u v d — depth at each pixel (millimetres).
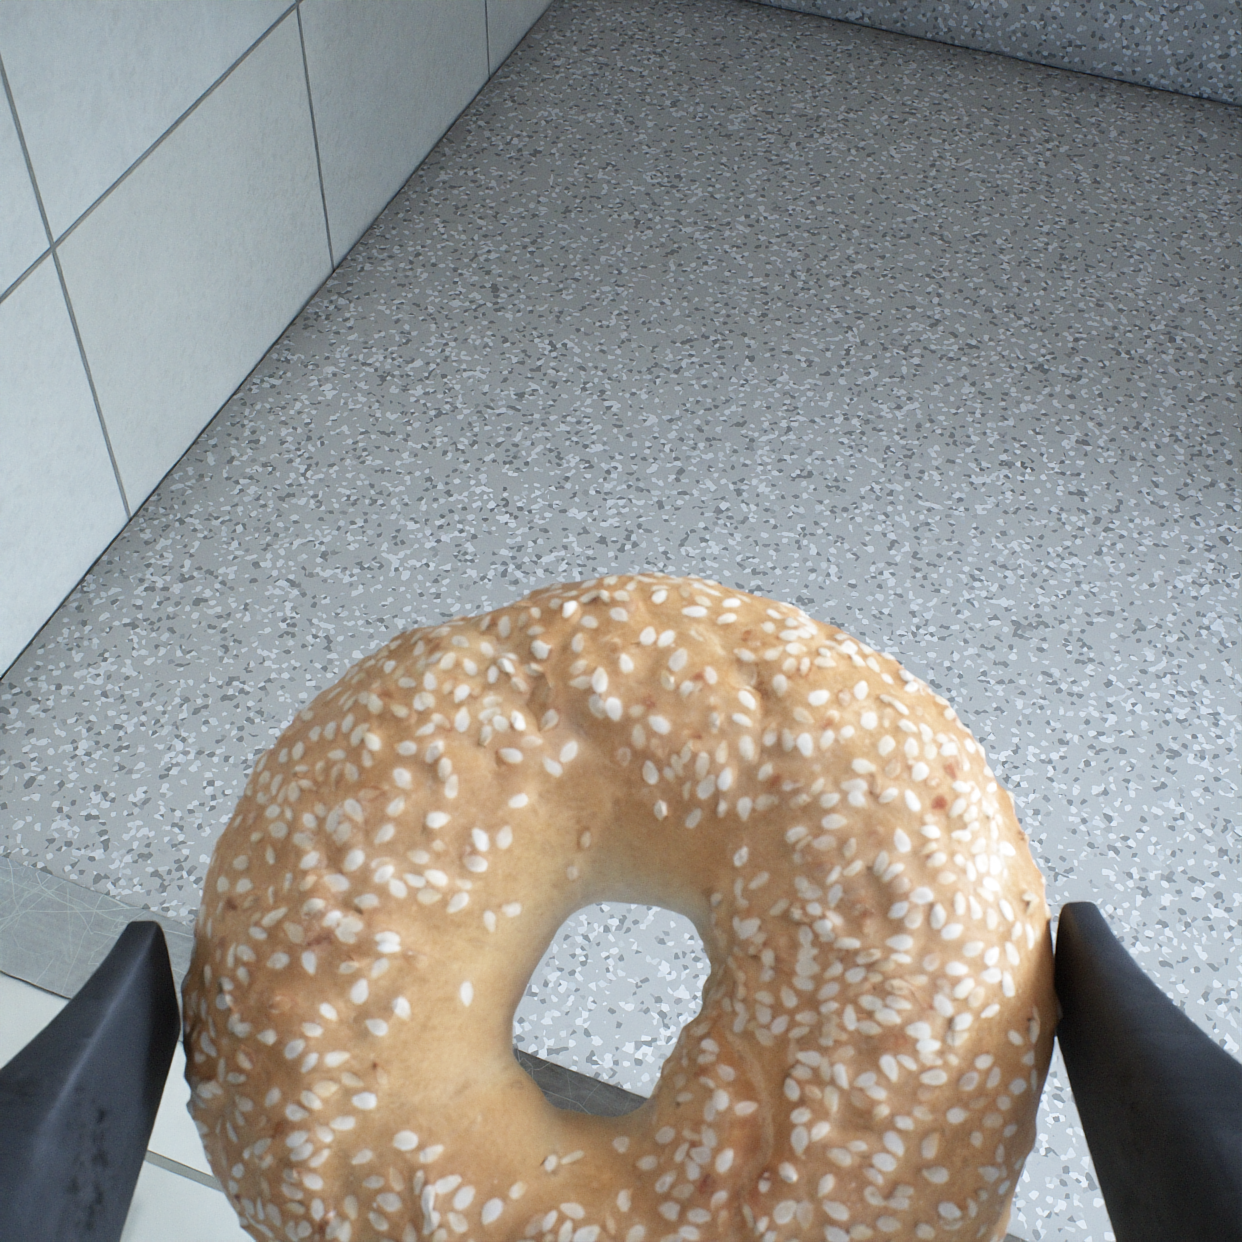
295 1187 164
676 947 522
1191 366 701
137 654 594
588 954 520
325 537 631
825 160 791
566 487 650
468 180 777
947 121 813
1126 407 684
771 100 822
